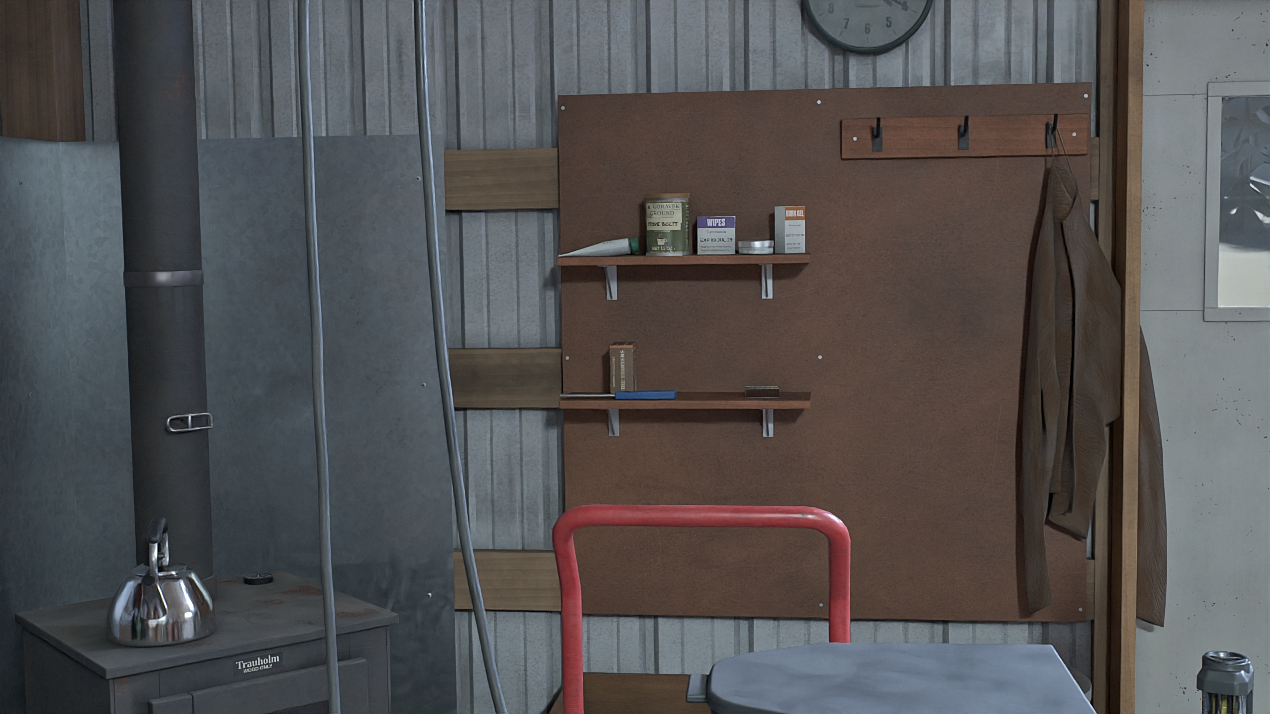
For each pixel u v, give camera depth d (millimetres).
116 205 3649
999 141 3491
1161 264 3525
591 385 3675
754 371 3625
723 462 3653
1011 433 3565
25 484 3489
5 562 3403
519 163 3673
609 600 3715
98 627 3028
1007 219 3525
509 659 3821
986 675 1070
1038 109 3496
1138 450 3454
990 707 1001
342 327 3607
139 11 3065
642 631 3784
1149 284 3532
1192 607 3583
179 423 3146
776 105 3566
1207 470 3552
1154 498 3476
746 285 3610
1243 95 3468
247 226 3614
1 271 3391
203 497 3198
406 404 3605
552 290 3747
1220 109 3475
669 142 3603
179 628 2890
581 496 3702
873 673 1079
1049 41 3549
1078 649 3649
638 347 3654
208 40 3779
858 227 3567
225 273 3631
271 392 3642
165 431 3138
